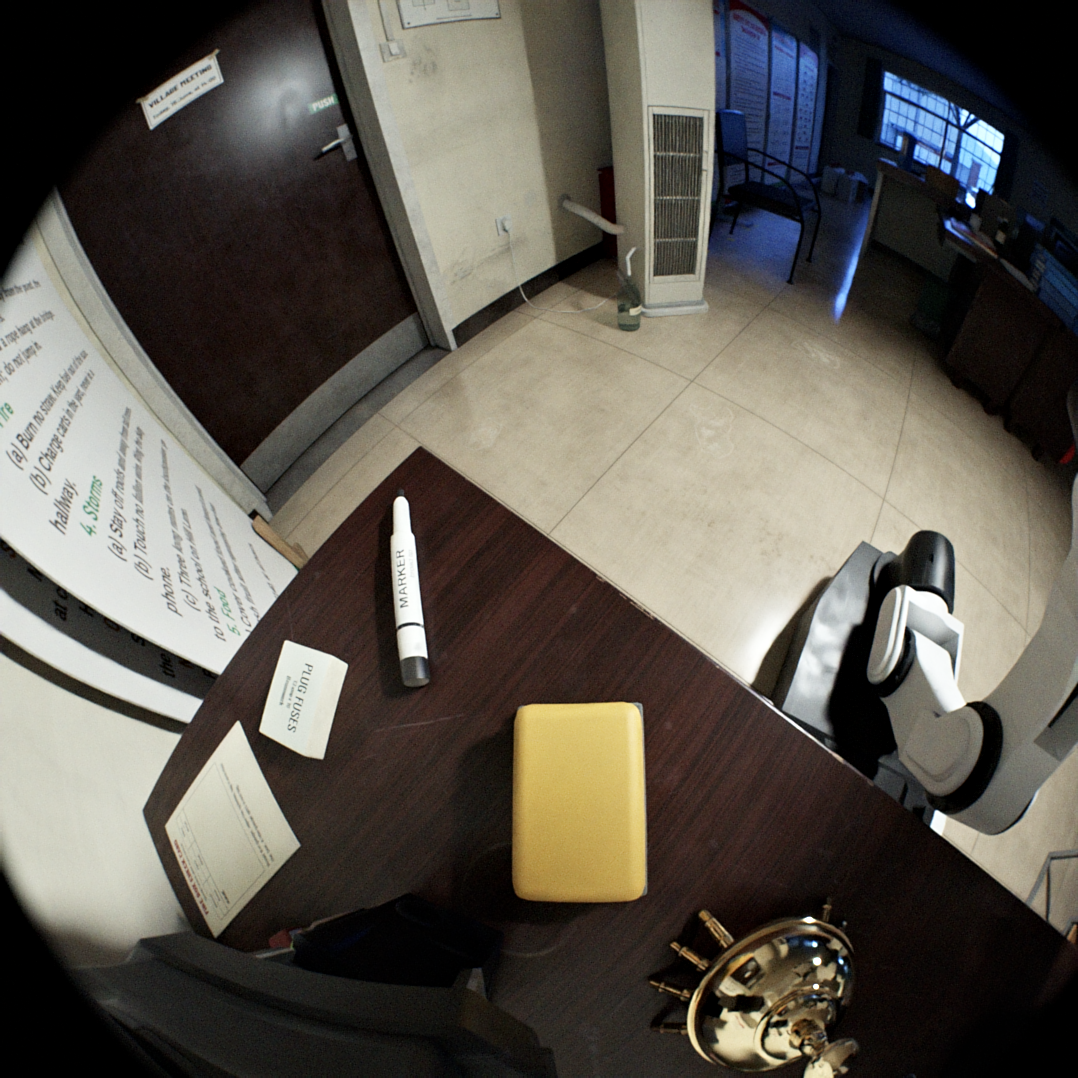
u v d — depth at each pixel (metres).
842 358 1.428
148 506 0.385
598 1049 0.124
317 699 0.205
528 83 0.897
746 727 0.196
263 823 0.187
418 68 0.614
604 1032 0.130
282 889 0.169
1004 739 0.255
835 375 1.377
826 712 0.715
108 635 0.252
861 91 2.028
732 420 1.289
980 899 0.113
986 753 0.269
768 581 1.032
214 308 0.815
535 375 1.474
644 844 0.158
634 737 0.174
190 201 0.496
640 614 0.230
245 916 0.157
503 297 1.635
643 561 1.094
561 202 1.476
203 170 0.454
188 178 0.431
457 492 0.280
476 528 0.265
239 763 0.205
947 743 0.327
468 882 0.174
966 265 1.225
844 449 1.204
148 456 0.470
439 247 1.240
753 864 0.165
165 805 0.189
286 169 0.686
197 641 0.338
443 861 0.180
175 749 0.211
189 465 0.701
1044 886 0.393
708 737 0.197
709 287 1.714
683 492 1.177
